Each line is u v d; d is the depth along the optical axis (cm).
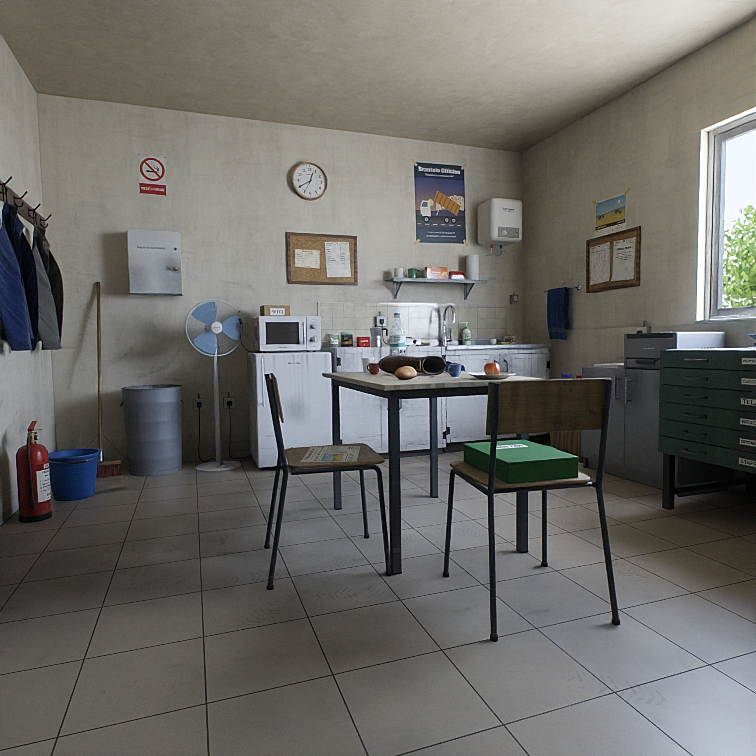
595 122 416.5
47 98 376.6
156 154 401.9
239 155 421.9
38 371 352.4
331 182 447.6
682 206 346.3
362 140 454.5
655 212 366.3
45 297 334.1
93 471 325.1
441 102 398.8
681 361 269.1
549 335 469.2
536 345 453.4
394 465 206.1
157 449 374.6
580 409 168.7
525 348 454.4
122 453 405.8
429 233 479.8
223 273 422.9
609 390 166.5
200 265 416.8
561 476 175.0
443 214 483.0
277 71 350.1
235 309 395.8
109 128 390.5
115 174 393.5
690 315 343.6
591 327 428.8
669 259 357.1
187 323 416.0
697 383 261.0
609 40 319.9
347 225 454.3
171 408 379.8
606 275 410.0
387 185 464.2
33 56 327.6
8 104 312.2
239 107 402.0
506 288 509.8
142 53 326.2
